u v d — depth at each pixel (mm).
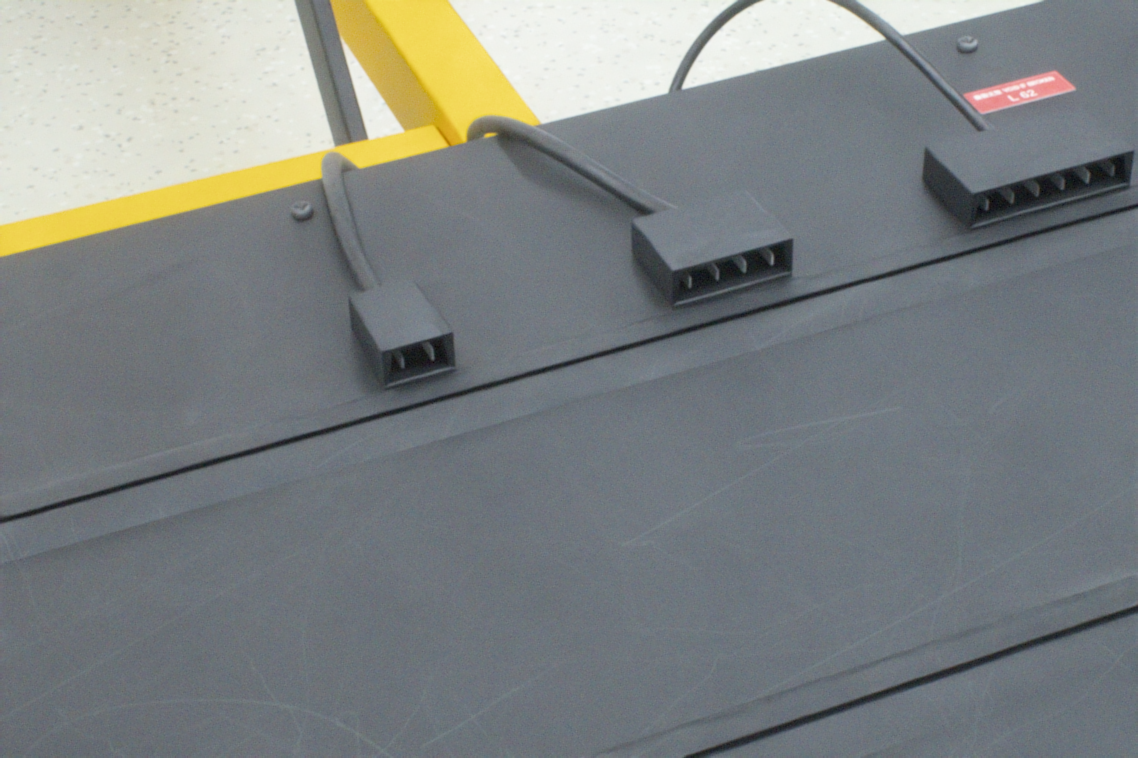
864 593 693
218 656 679
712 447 746
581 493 730
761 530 715
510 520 721
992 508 720
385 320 776
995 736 647
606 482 734
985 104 898
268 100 1490
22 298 817
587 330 795
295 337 796
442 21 1208
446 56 1180
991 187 828
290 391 773
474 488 733
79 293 818
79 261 833
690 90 912
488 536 716
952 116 893
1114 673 665
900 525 715
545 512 724
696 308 799
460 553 710
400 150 1133
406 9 1218
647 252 813
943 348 783
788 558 705
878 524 716
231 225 848
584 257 828
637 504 726
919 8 1560
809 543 710
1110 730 648
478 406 760
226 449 746
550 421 758
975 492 726
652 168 871
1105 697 658
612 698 662
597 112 902
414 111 1188
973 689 657
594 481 734
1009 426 750
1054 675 662
